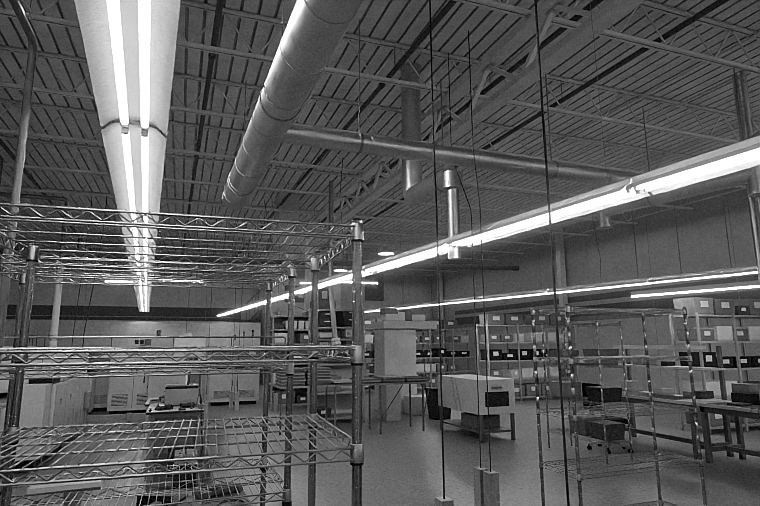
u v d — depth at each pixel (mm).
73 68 7611
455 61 7484
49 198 9871
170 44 1994
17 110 8963
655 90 8211
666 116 8660
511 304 21110
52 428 1566
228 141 10492
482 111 6377
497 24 6628
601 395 7085
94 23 1892
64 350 1090
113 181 3611
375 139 5302
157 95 2472
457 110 8280
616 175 6416
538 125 9715
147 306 16215
